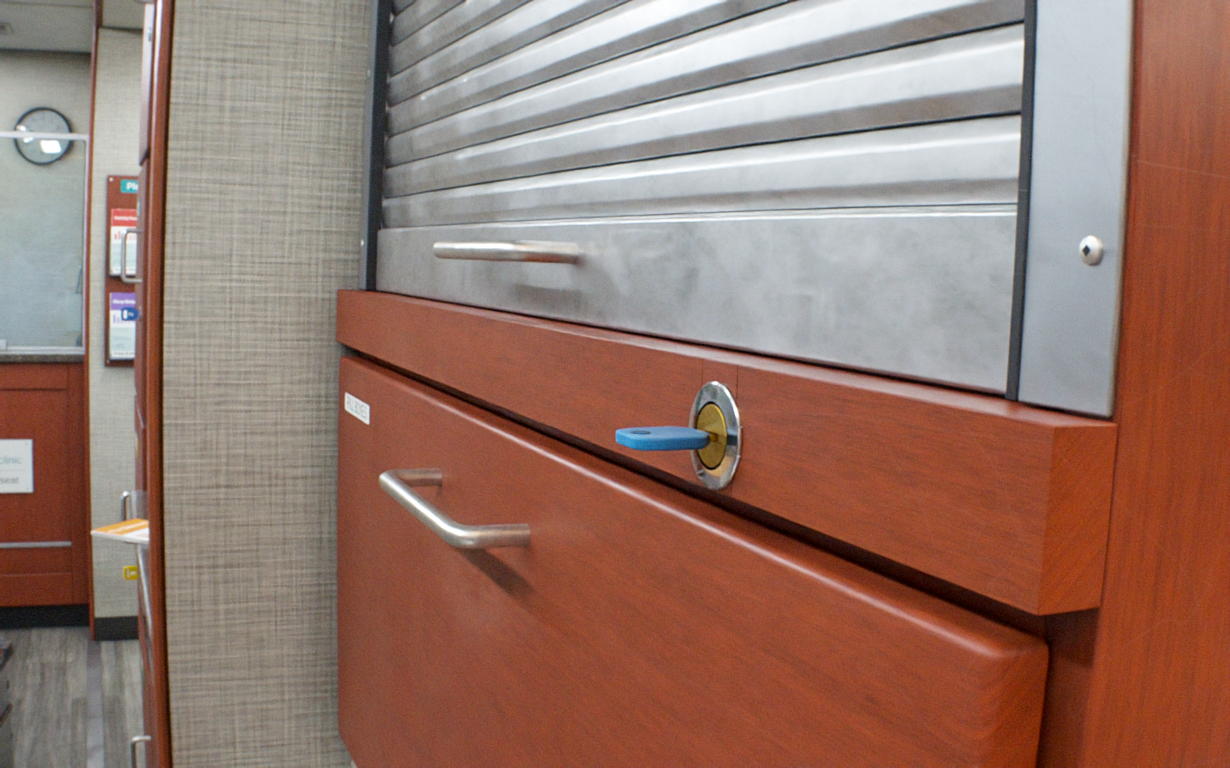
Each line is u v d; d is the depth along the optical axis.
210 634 1.043
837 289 0.398
